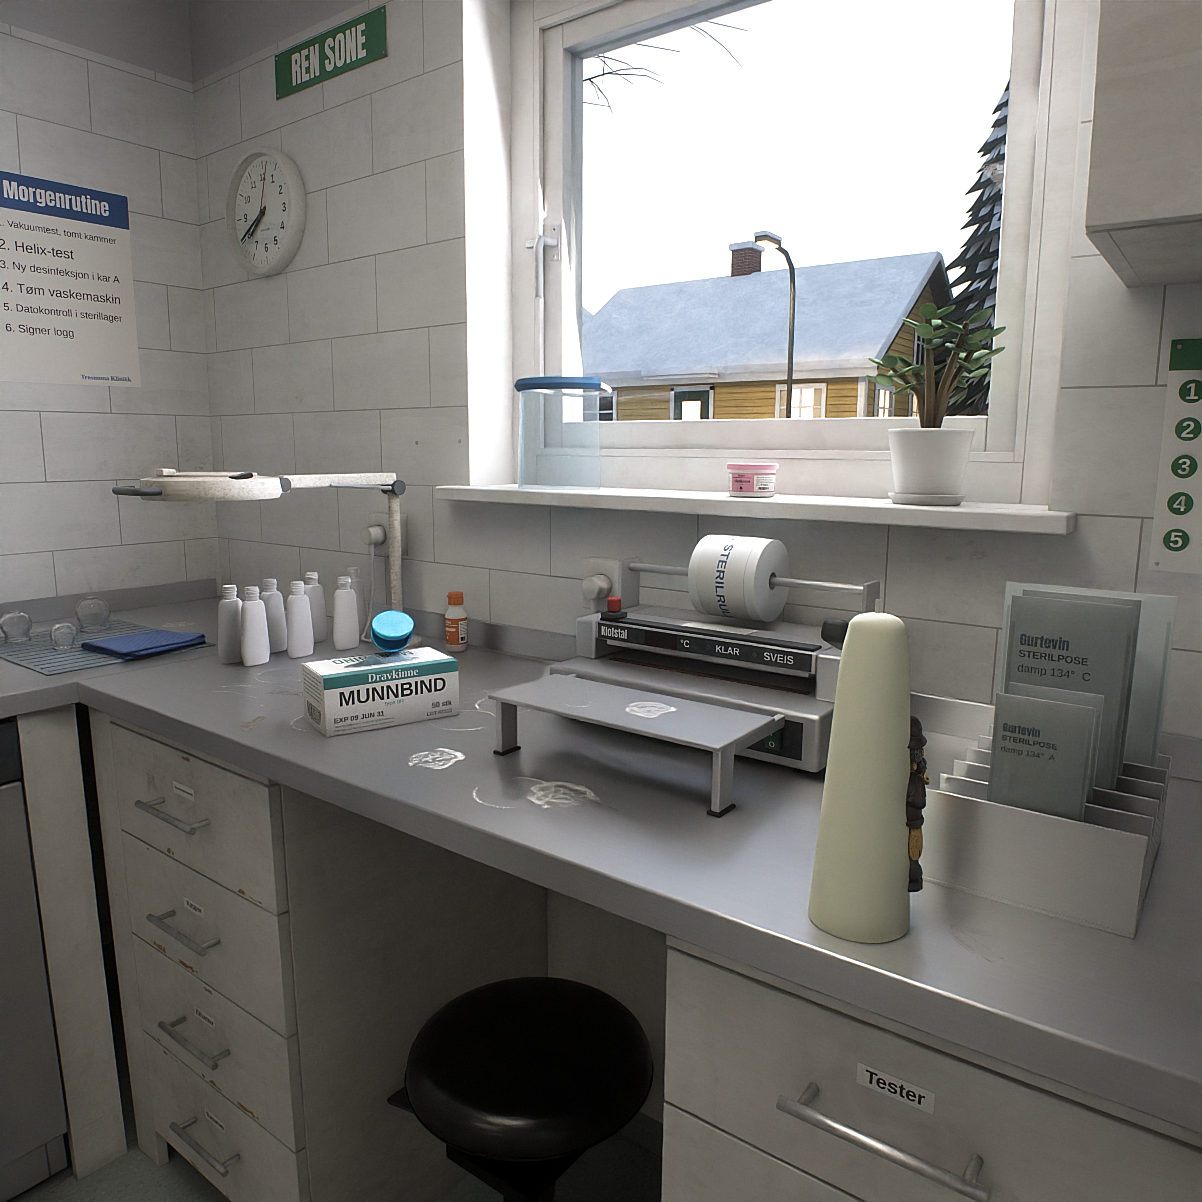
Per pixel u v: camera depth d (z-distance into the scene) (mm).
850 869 670
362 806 985
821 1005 696
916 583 1181
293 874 1181
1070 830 692
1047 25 1101
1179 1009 587
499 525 1623
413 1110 1060
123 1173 1531
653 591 1438
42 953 1419
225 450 2137
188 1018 1378
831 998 685
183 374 2094
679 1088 790
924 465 1134
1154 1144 556
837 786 674
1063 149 1111
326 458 1904
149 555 2076
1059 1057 567
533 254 1592
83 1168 1515
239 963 1250
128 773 1384
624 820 896
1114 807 752
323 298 1839
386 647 1294
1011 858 722
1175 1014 581
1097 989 611
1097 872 684
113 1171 1534
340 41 1704
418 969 1390
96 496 1965
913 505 1148
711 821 895
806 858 813
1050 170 1123
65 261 1856
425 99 1593
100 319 1927
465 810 918
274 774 1086
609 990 1574
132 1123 1649
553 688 1098
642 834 863
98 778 1461
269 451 2027
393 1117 1379
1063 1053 565
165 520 2098
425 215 1632
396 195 1670
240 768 1173
